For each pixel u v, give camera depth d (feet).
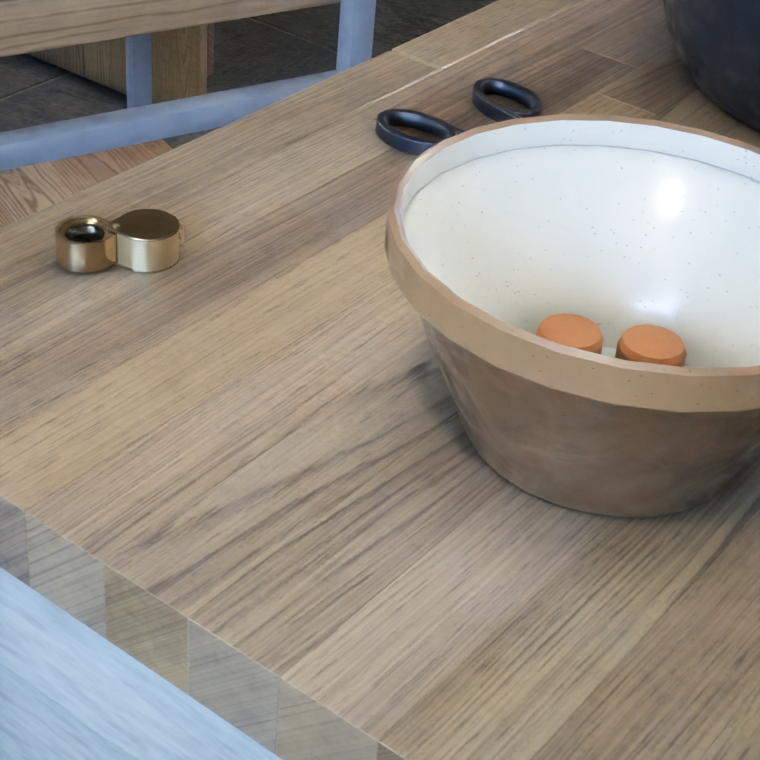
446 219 2.117
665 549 1.953
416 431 2.117
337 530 1.936
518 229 2.217
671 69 3.211
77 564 1.895
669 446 1.823
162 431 2.074
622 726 1.702
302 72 10.224
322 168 2.731
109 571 1.855
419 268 1.831
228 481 1.998
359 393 2.180
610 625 1.832
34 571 1.970
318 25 10.894
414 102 2.985
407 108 2.960
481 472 2.054
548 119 2.200
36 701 2.269
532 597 1.862
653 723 1.709
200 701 1.852
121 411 2.104
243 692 1.784
